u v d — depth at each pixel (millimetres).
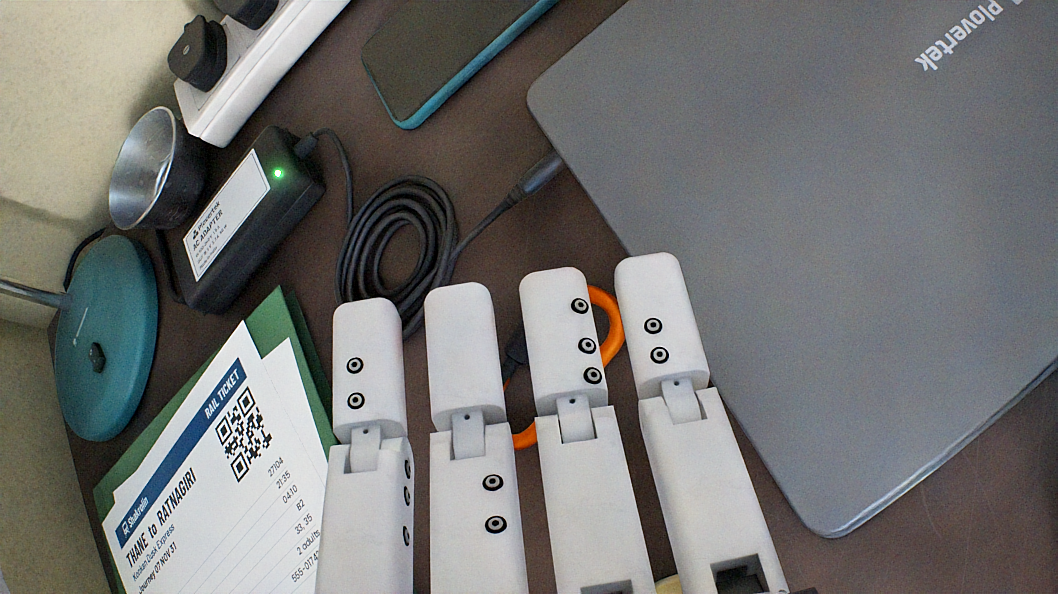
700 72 295
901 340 239
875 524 248
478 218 359
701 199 285
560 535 119
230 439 397
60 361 510
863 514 233
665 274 155
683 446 131
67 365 501
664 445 132
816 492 242
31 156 496
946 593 229
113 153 549
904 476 229
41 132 488
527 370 330
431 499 129
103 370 469
